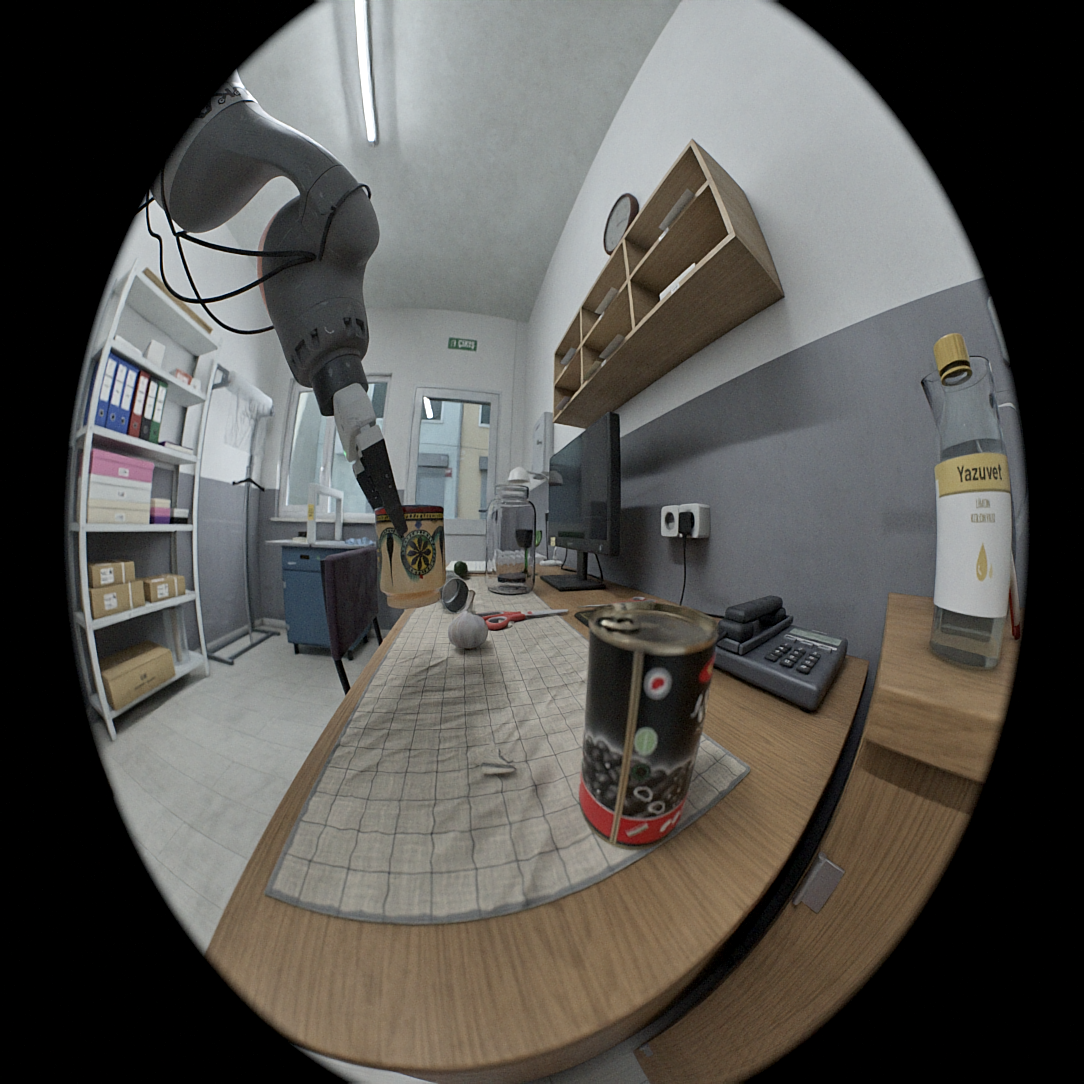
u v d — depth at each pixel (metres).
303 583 1.465
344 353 0.189
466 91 0.538
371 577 0.779
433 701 0.231
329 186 0.098
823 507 0.287
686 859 0.086
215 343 0.675
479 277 1.949
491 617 0.482
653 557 0.749
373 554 0.806
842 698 0.151
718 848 0.085
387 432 2.166
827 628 0.268
